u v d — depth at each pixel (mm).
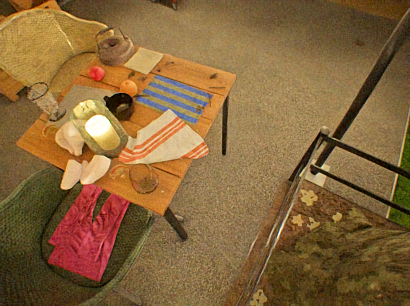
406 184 1584
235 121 1879
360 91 1023
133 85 1007
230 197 1569
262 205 1539
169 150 892
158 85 1074
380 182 1596
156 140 929
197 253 1405
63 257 997
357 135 1787
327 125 1838
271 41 2350
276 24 2486
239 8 2647
